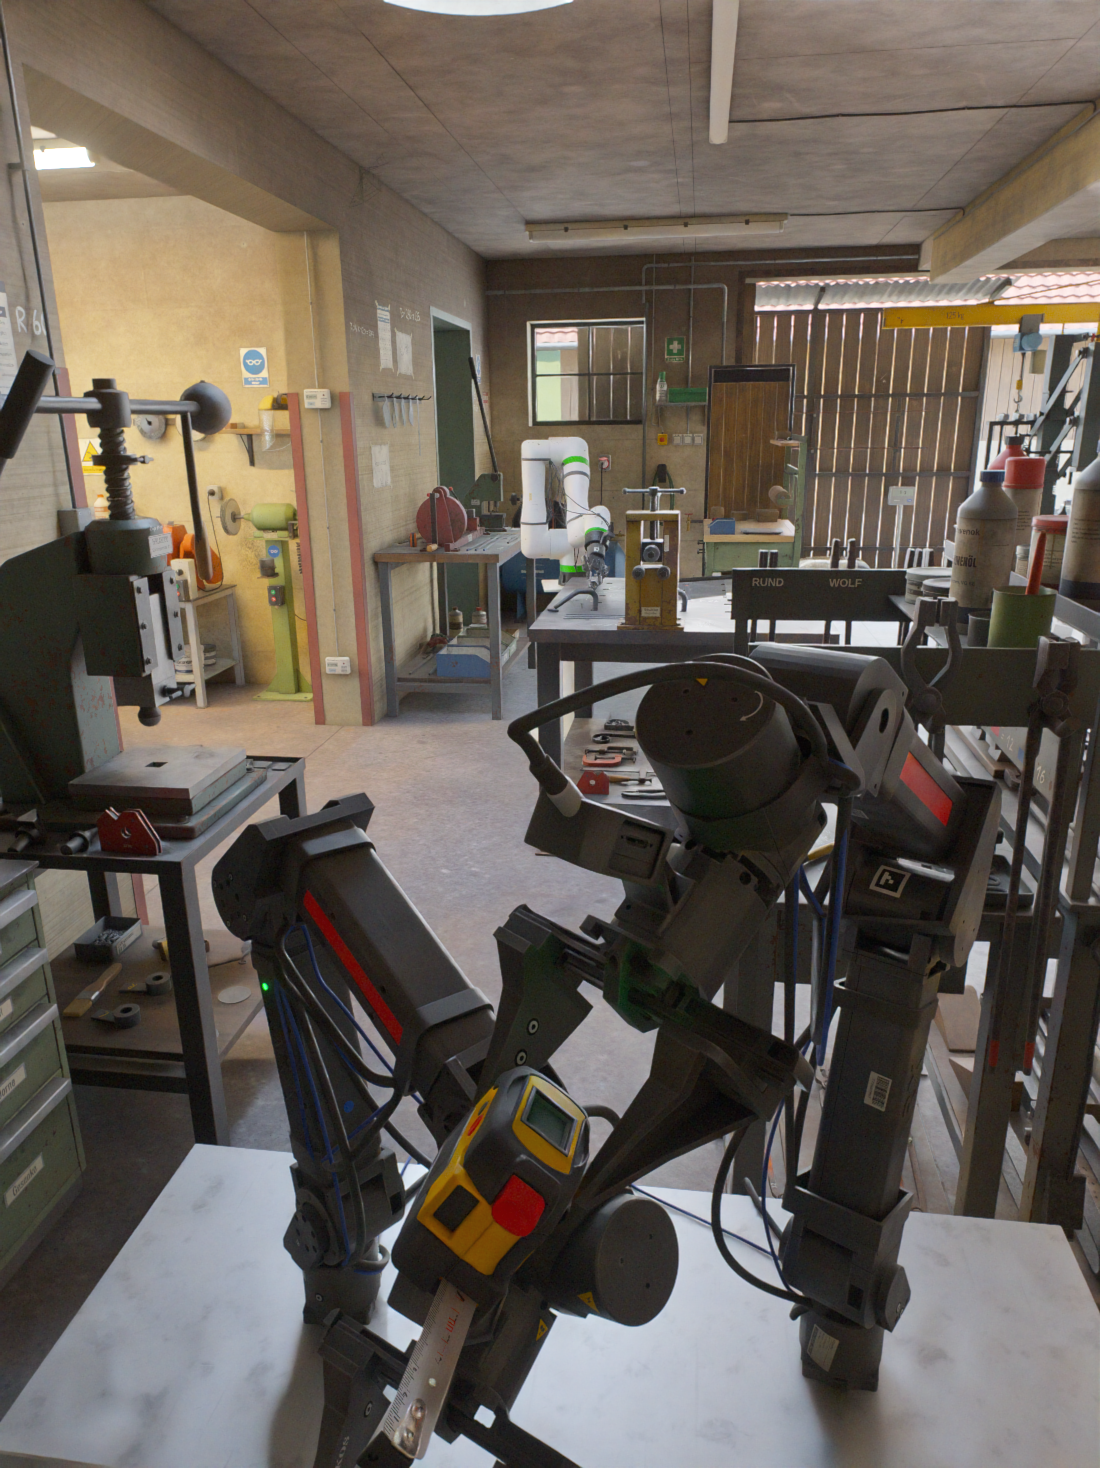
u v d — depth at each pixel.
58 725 2.052
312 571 4.941
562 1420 0.720
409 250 5.529
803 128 4.202
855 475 8.884
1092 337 4.857
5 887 1.756
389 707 5.284
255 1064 2.426
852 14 3.026
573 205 5.630
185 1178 0.957
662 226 6.027
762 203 5.644
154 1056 2.045
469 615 7.623
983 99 3.851
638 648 3.319
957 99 3.847
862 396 8.685
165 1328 0.798
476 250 7.043
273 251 5.283
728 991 2.055
